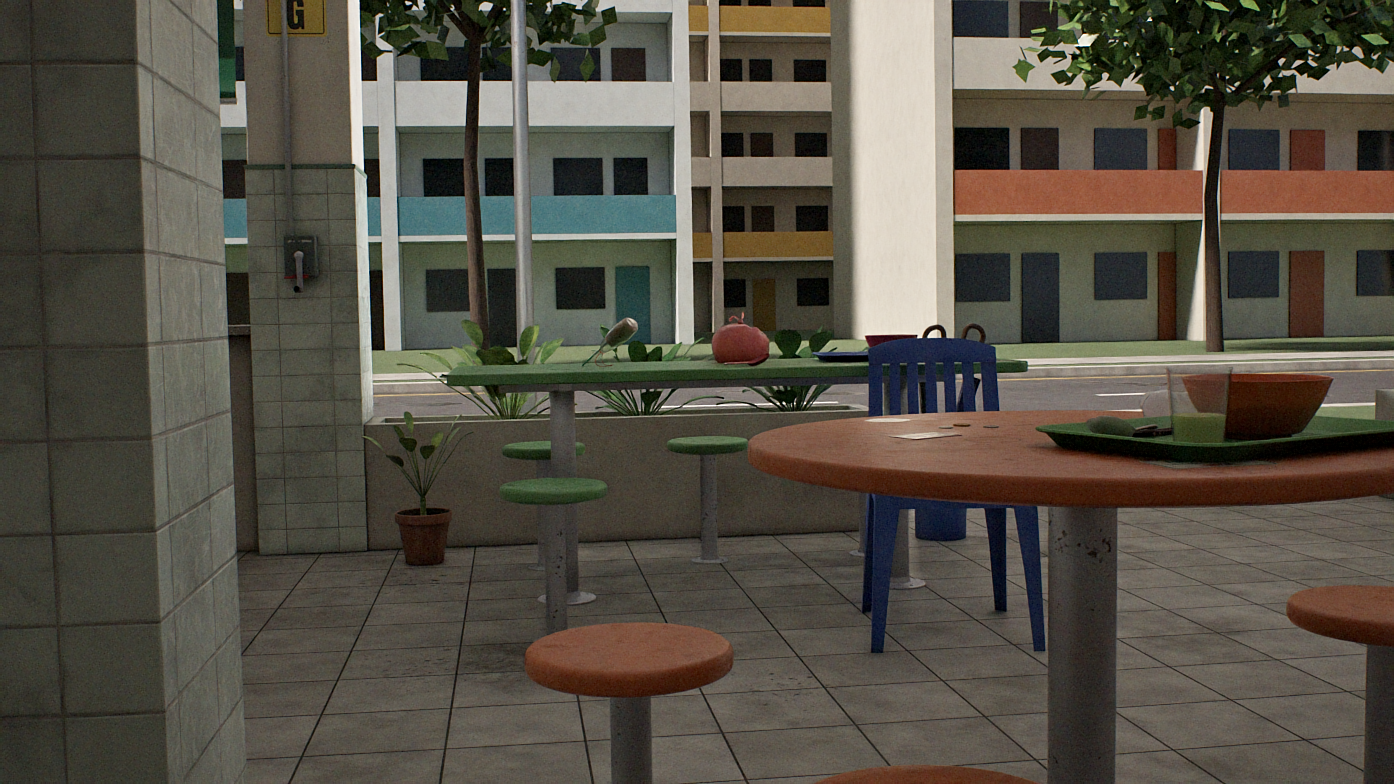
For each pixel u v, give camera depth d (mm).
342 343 5202
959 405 5346
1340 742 2772
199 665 1613
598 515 5395
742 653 3610
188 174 1623
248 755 2825
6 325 1403
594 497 3656
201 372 1668
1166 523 5585
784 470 1615
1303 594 2160
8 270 1400
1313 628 2037
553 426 4265
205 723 1634
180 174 1583
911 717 3017
